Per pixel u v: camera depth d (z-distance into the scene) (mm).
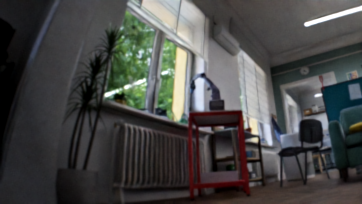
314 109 9232
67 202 866
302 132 2668
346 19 5521
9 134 581
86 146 1348
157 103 2501
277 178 4687
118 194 1391
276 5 4779
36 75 741
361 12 5311
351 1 4903
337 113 2739
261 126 5530
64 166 1138
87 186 977
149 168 1743
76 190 916
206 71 3390
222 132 3042
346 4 4986
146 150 1762
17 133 609
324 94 2898
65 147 1189
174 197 2013
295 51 6613
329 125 2040
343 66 6050
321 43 6402
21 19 1047
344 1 4884
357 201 834
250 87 4779
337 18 5446
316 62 6394
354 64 5955
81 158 1279
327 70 6177
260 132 5361
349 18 5494
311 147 2785
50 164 704
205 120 2377
